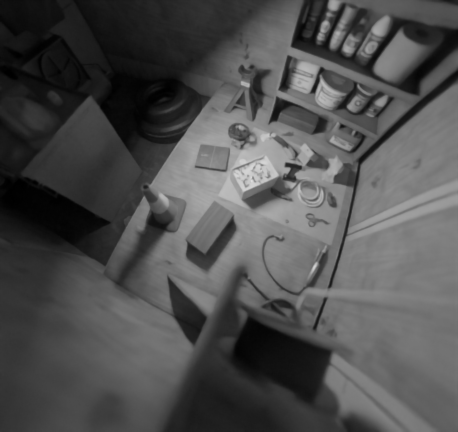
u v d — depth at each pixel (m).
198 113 1.725
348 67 0.980
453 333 0.471
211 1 1.136
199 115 1.613
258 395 0.582
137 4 1.338
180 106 1.578
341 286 1.115
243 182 1.275
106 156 1.230
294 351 0.430
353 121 1.255
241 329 0.560
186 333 0.949
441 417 0.438
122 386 0.356
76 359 0.364
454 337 0.467
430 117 0.869
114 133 1.207
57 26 1.505
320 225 1.344
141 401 0.342
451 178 0.647
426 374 0.488
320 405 0.376
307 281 1.195
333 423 0.604
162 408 0.349
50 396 0.275
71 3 1.532
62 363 0.337
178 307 1.158
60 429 0.244
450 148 0.700
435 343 0.496
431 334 0.512
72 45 1.642
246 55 1.420
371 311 0.770
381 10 0.699
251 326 0.519
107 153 1.227
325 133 1.600
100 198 1.337
